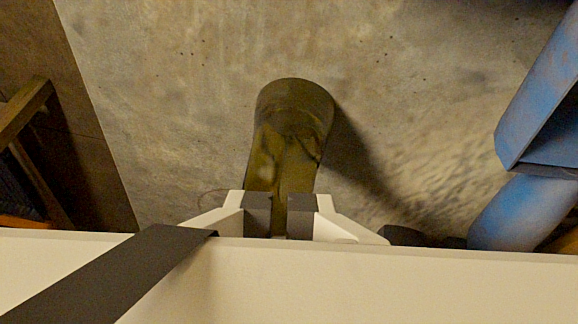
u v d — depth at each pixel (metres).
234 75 0.188
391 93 0.181
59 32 1.271
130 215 2.227
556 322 0.058
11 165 1.499
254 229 0.112
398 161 0.218
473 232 0.206
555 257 0.076
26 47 1.347
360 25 0.157
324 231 0.106
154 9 0.168
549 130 0.153
